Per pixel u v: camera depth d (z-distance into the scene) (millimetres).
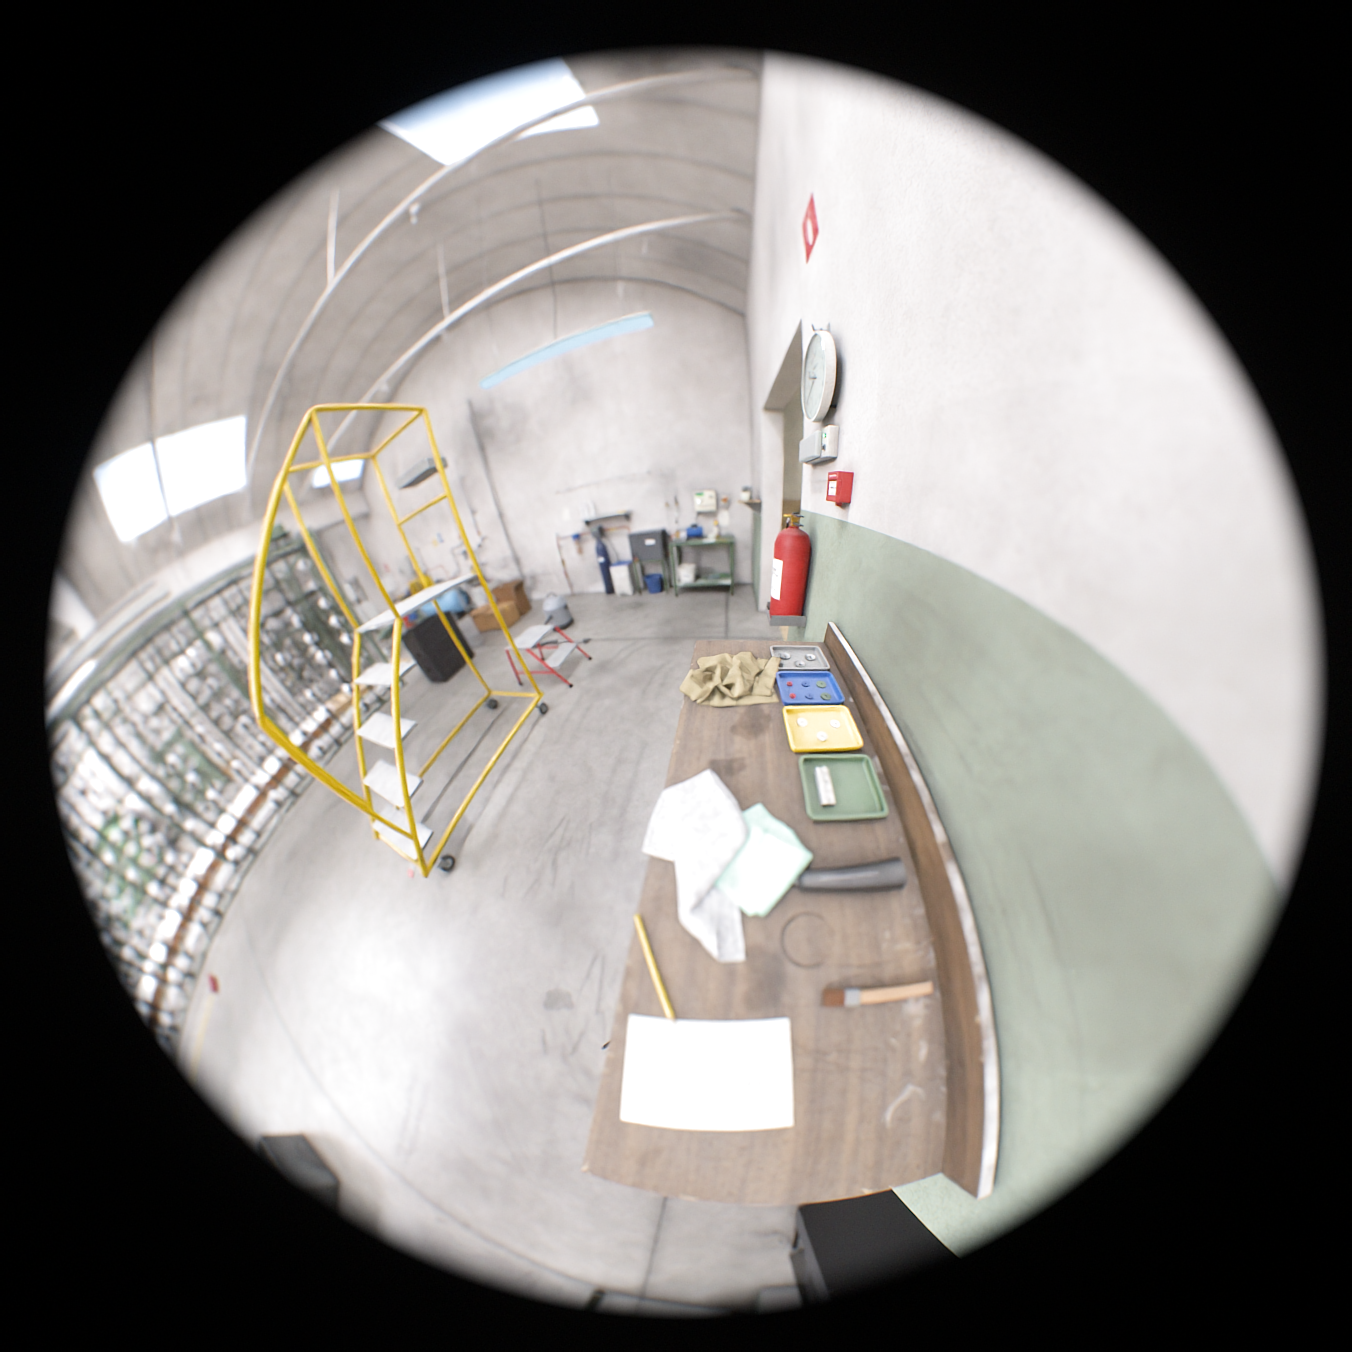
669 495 3241
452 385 2050
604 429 2689
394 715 843
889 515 431
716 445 2727
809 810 400
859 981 202
